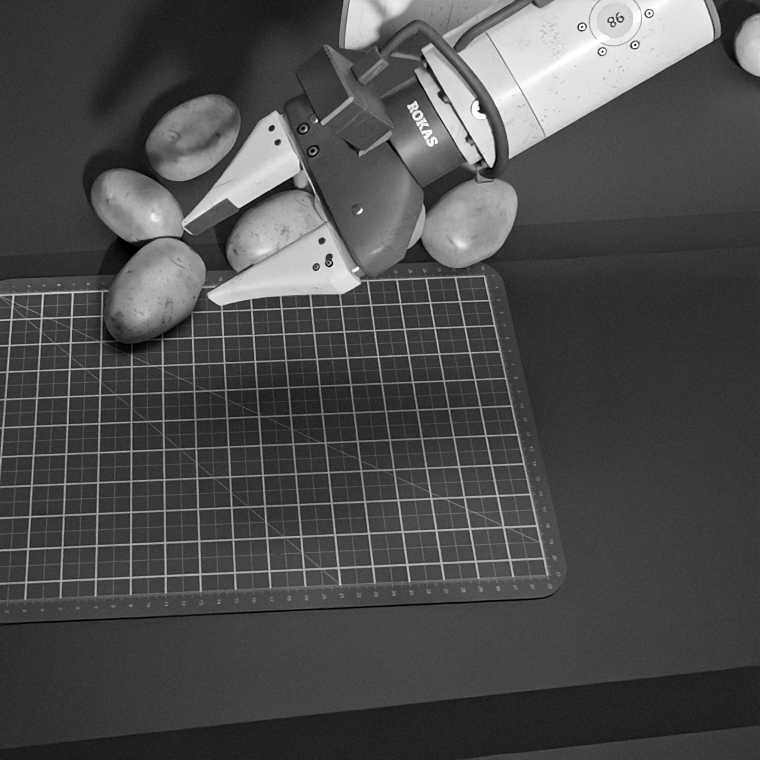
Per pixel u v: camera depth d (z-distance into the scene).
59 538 0.827
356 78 0.586
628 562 0.820
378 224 0.608
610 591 0.807
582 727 0.755
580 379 0.906
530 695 0.766
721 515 0.840
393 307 0.942
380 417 0.884
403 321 0.935
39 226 0.994
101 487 0.850
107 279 0.959
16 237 0.987
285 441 0.872
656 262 0.972
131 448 0.869
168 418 0.883
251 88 1.089
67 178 1.025
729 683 0.771
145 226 0.926
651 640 0.788
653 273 0.965
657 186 1.020
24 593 0.804
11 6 1.154
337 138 0.641
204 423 0.881
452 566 0.815
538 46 0.578
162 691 0.768
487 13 0.602
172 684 0.771
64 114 1.070
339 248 0.626
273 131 0.671
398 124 0.611
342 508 0.841
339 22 1.141
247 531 0.830
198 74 1.100
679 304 0.947
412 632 0.791
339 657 0.781
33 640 0.788
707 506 0.844
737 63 1.108
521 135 0.601
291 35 1.130
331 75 0.574
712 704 0.763
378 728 0.754
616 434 0.878
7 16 1.146
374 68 0.580
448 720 0.757
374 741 0.749
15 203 1.008
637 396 0.897
